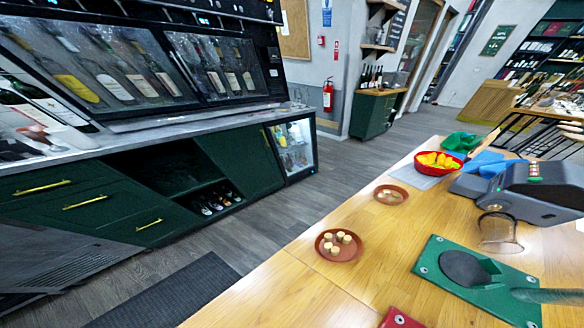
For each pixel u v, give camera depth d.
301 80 2.401
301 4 1.702
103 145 0.685
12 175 0.573
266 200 1.685
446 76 5.182
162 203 0.992
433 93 5.440
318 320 0.258
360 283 0.304
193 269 1.124
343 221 0.413
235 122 0.978
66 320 0.895
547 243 0.397
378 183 0.545
